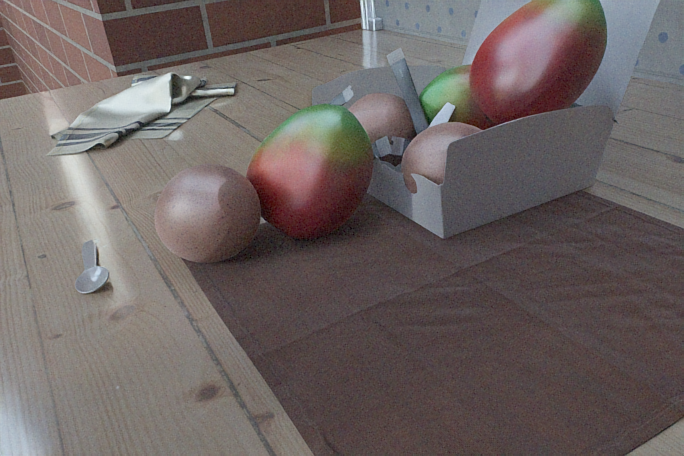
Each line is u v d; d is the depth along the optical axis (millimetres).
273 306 330
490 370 270
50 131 672
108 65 969
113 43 917
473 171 357
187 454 246
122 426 263
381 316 313
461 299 319
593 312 300
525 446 232
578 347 277
